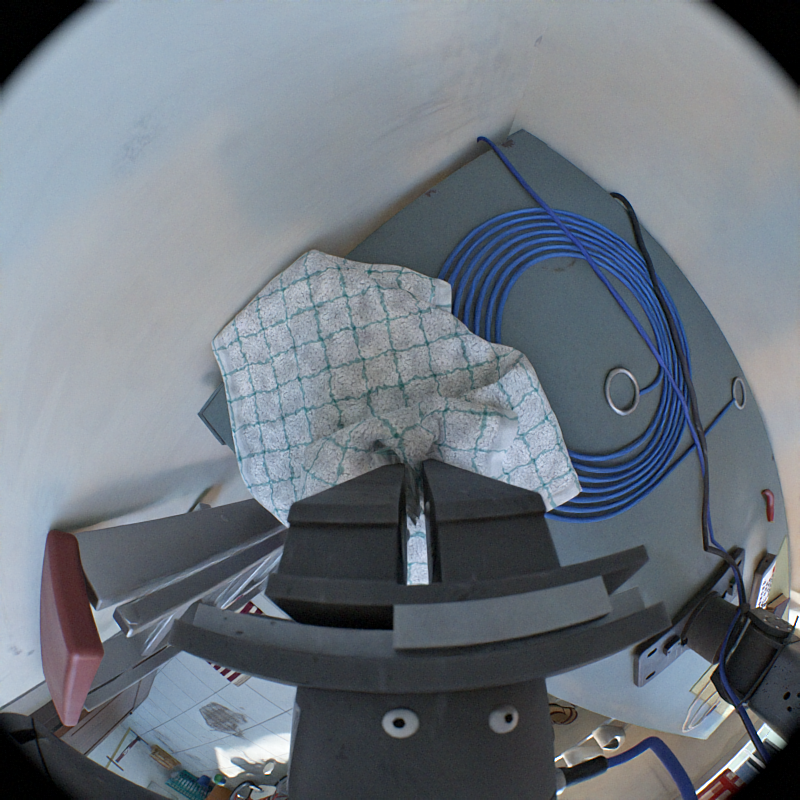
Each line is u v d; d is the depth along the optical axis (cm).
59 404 8.9
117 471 16.4
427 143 18.0
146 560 17.8
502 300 18.9
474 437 14.6
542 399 16.5
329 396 17.0
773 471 18.0
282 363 18.1
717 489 18.1
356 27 5.9
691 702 15.4
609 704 16.6
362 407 17.2
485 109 17.6
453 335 16.9
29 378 6.4
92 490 14.4
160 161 6.5
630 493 18.3
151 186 7.0
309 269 16.7
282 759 89.9
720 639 10.8
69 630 6.7
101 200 5.5
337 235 20.7
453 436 14.6
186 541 24.0
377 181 18.5
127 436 15.7
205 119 6.4
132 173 5.8
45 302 5.7
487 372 17.4
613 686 16.8
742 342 18.6
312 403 17.2
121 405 13.7
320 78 8.0
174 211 8.9
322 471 14.1
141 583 15.5
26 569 8.1
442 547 5.9
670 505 18.2
